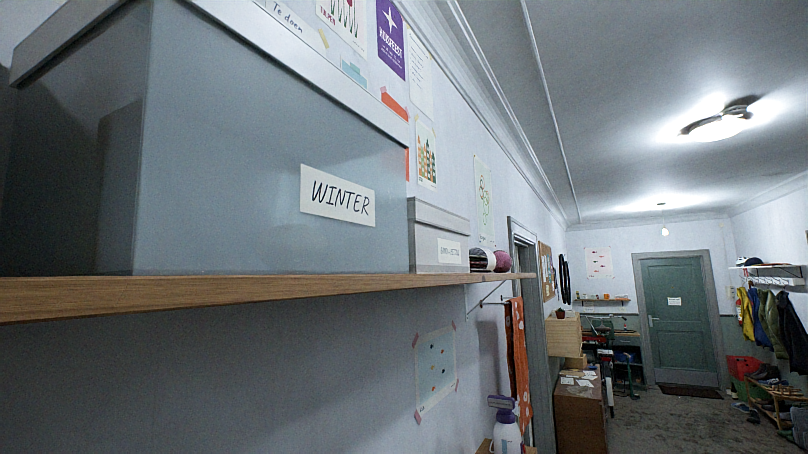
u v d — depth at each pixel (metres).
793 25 1.298
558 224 5.554
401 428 0.821
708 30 1.309
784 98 1.862
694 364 5.615
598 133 2.246
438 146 1.214
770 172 3.323
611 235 6.280
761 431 3.996
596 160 2.788
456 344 1.182
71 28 0.241
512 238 2.087
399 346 0.850
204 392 0.429
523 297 2.958
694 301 5.704
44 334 0.310
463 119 1.511
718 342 5.435
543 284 3.165
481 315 1.464
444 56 1.296
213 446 0.432
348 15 0.792
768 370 4.515
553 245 4.497
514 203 2.376
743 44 1.399
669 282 5.885
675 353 5.743
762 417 4.365
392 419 0.791
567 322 3.018
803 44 1.412
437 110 1.240
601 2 1.155
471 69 1.461
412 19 1.078
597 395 2.924
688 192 4.069
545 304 3.264
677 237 5.832
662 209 5.154
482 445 1.289
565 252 6.349
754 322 4.524
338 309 0.664
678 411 4.638
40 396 0.305
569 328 3.006
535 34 1.299
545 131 2.186
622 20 1.242
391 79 0.950
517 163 2.520
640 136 2.321
